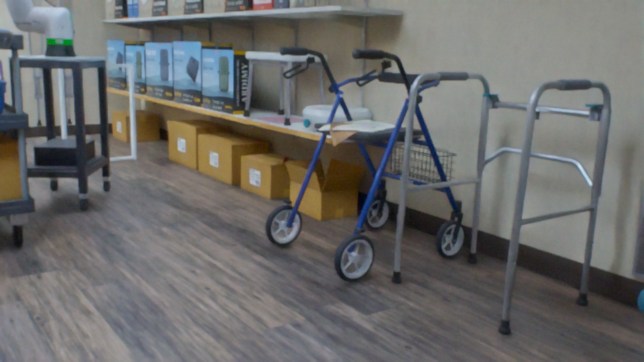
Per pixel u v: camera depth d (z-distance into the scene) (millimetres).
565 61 2341
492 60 2615
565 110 2193
